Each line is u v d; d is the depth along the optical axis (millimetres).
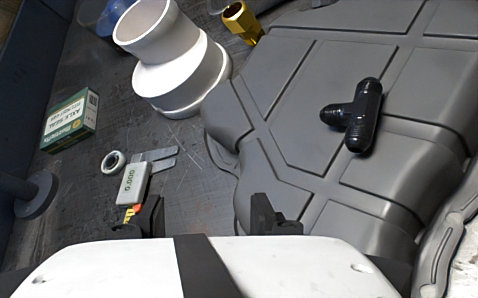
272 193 328
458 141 291
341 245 133
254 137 374
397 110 307
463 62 300
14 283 135
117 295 95
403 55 335
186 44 482
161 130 538
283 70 392
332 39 385
